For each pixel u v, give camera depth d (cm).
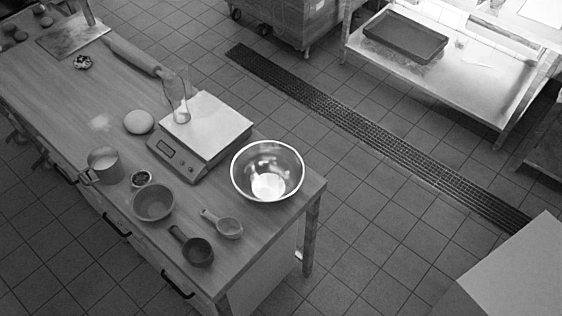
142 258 246.6
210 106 180.3
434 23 334.3
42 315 228.5
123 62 208.6
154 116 188.4
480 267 152.0
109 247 250.7
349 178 276.5
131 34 361.6
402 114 307.3
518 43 231.6
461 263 242.9
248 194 162.6
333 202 266.5
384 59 311.2
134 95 195.8
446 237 252.2
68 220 261.1
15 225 259.4
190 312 228.8
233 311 192.1
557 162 262.5
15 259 246.9
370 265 242.8
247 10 338.2
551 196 267.3
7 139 284.8
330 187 272.8
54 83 200.8
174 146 171.4
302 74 331.8
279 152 167.4
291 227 188.6
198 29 364.4
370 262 243.8
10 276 241.0
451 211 262.0
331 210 263.3
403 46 312.6
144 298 233.3
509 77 299.4
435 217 259.8
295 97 318.2
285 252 203.4
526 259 153.5
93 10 381.3
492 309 143.5
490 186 272.0
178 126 174.2
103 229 257.4
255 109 311.5
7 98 195.6
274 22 316.9
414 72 303.1
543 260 153.2
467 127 299.9
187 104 181.1
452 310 160.5
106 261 245.7
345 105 312.9
